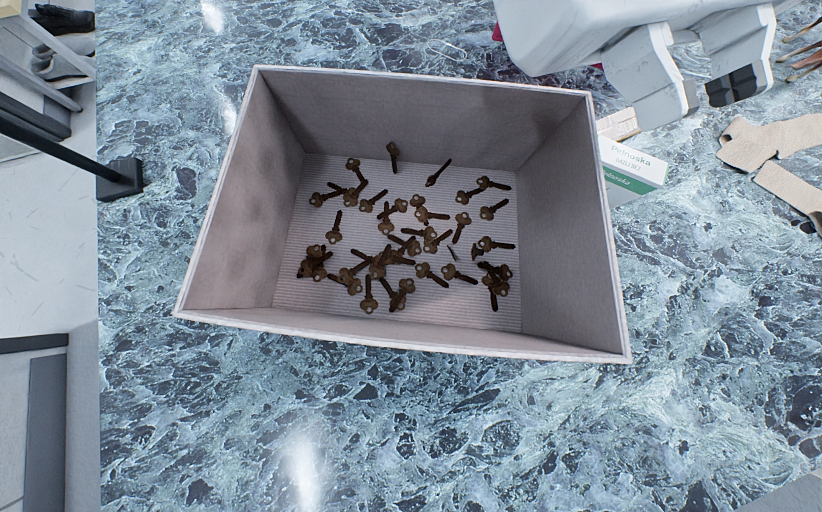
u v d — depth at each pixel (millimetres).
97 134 399
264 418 293
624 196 317
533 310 296
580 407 298
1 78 1065
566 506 271
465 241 348
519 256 342
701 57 452
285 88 268
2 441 774
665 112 123
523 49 119
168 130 402
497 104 263
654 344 317
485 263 330
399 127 311
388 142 341
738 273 343
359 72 246
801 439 290
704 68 445
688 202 372
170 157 388
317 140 351
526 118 276
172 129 403
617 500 273
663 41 114
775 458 285
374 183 372
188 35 459
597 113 416
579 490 275
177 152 391
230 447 284
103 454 282
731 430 292
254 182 258
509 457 283
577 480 278
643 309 329
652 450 286
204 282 203
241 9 479
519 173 365
